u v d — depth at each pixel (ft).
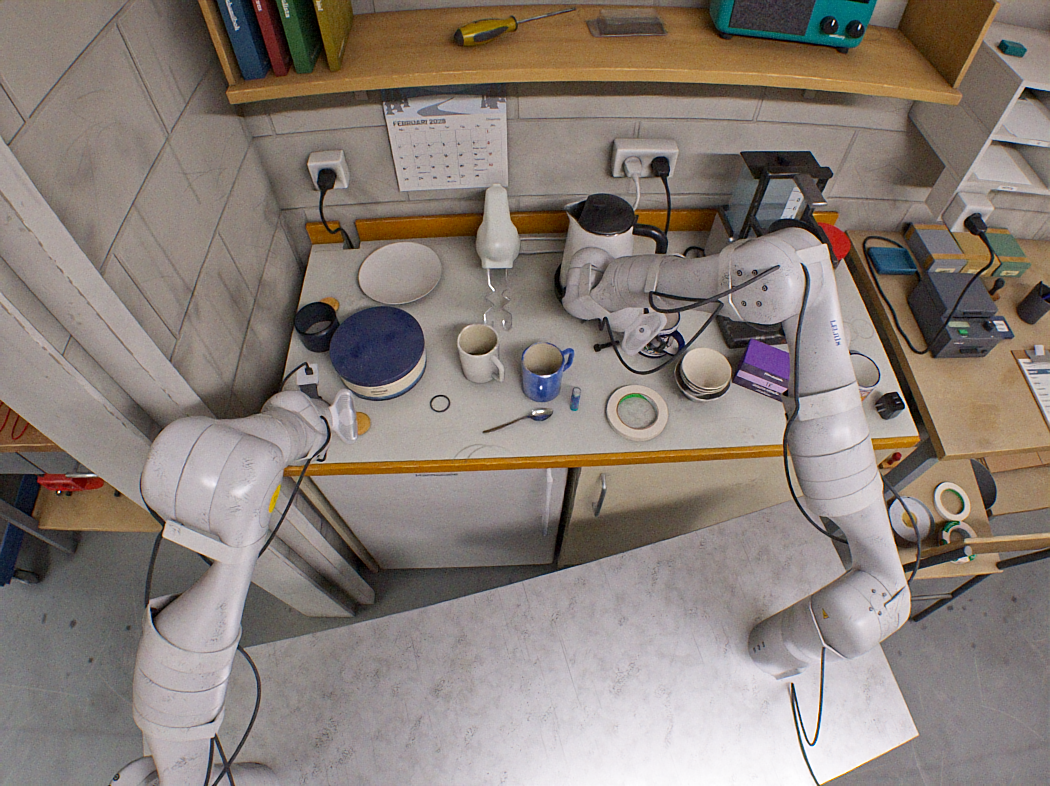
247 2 2.449
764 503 4.611
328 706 2.838
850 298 4.234
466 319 4.141
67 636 5.662
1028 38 2.901
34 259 1.678
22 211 1.536
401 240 4.569
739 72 2.701
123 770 1.758
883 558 2.072
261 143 3.790
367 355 3.694
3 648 5.536
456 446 3.620
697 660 2.944
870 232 4.628
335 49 2.638
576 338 4.043
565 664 2.953
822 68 2.762
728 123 3.802
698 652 2.966
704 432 3.651
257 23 2.584
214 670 1.614
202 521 1.488
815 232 3.479
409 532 5.016
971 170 3.140
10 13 1.575
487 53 2.777
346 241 4.626
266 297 4.023
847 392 1.940
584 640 3.016
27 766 4.900
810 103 3.644
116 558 6.163
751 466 3.956
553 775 2.667
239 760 2.678
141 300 2.518
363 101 3.587
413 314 4.171
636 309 3.183
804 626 2.337
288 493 4.309
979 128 2.989
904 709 2.740
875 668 2.868
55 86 1.848
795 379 1.957
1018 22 2.983
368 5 3.053
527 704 2.850
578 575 3.201
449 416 3.732
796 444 2.051
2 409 3.789
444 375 3.895
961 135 3.156
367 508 4.506
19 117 1.683
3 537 5.491
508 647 3.002
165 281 2.725
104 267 2.237
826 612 2.135
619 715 2.812
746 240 1.983
